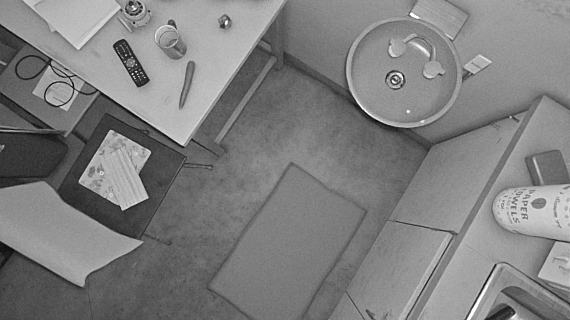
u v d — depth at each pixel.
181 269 1.781
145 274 1.778
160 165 1.404
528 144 0.948
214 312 1.752
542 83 0.950
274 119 1.890
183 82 1.151
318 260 1.773
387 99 0.924
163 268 1.782
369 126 1.884
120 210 1.379
